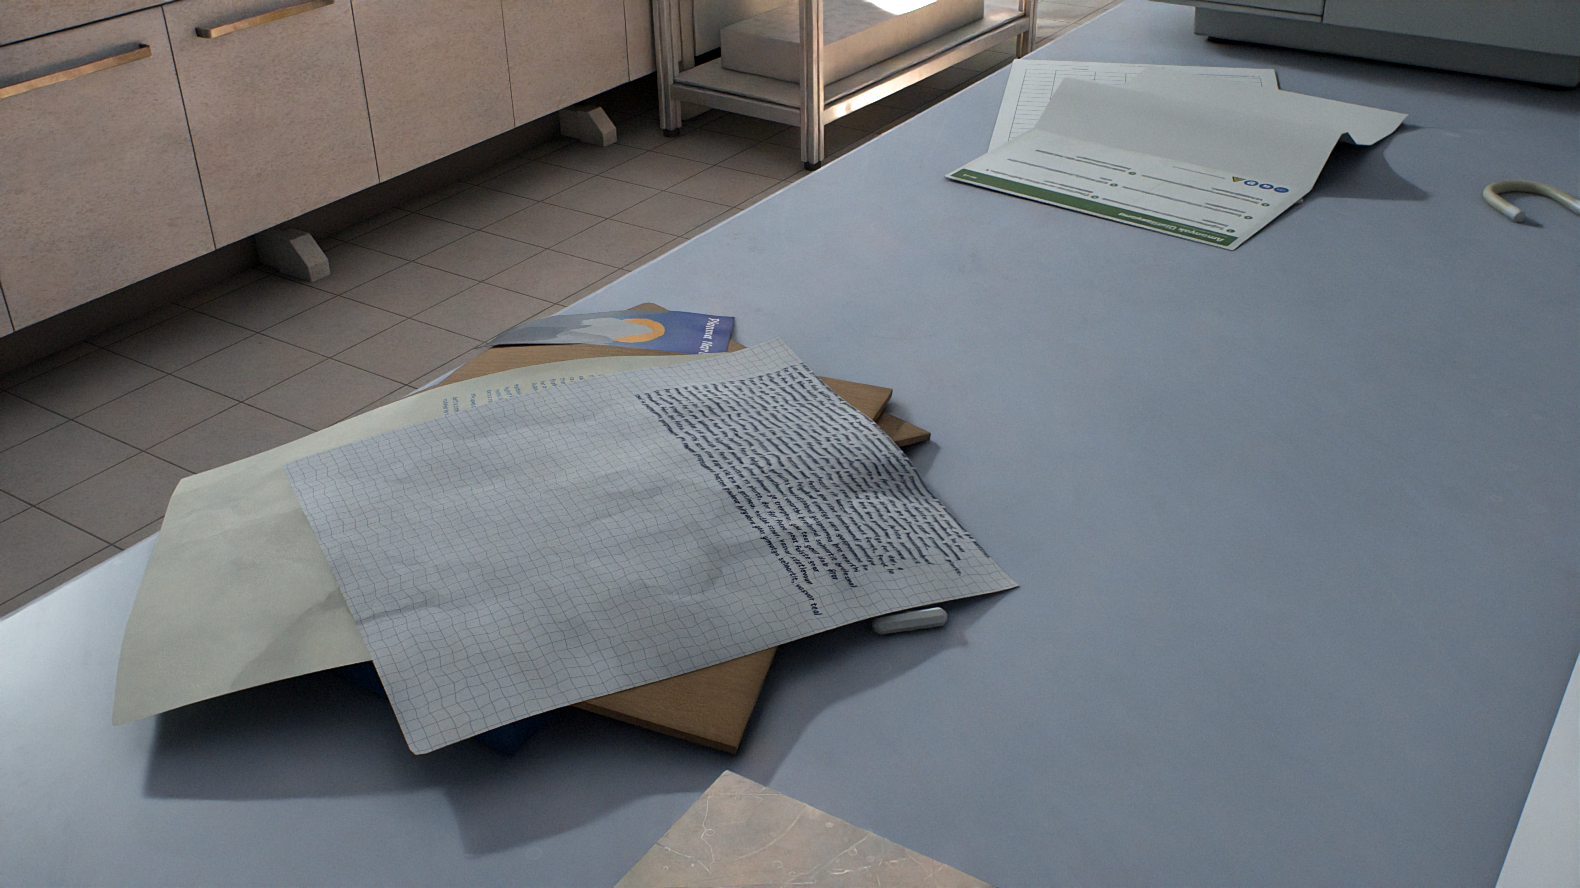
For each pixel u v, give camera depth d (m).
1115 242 0.942
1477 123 1.121
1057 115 1.116
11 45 2.428
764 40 3.726
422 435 0.701
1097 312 0.856
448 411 0.722
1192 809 0.517
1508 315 0.842
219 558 0.624
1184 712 0.560
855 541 0.630
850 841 0.450
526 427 0.701
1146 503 0.683
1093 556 0.648
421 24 3.123
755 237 0.960
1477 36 1.175
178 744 0.556
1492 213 0.970
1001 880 0.491
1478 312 0.846
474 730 0.531
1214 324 0.840
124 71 2.600
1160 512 0.677
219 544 0.638
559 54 3.491
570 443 0.687
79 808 0.528
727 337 0.829
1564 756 0.521
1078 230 0.960
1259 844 0.502
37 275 2.568
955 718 0.560
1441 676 0.575
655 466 0.667
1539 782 0.516
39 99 2.488
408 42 3.107
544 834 0.513
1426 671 0.578
